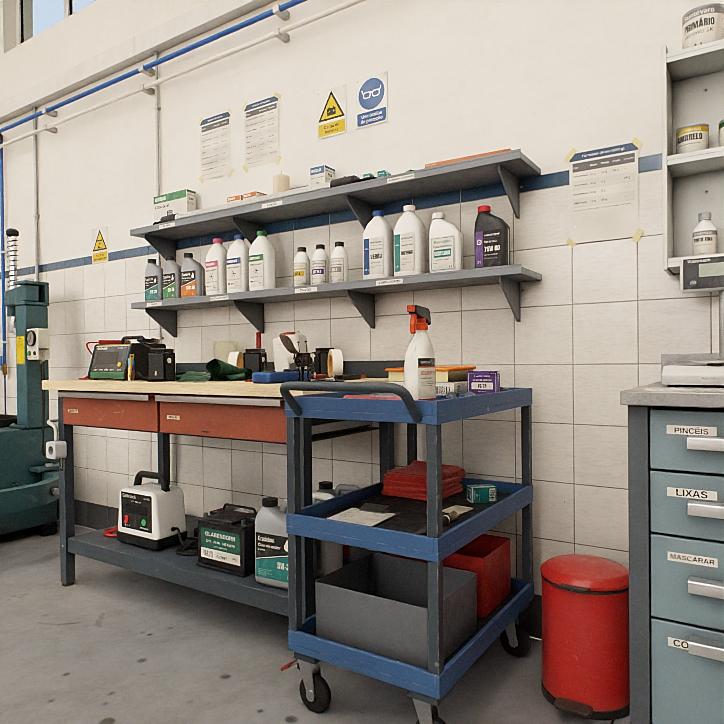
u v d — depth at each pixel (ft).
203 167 9.747
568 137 6.579
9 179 13.128
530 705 5.520
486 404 5.397
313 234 8.535
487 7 7.069
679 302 6.006
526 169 6.536
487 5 7.069
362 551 7.435
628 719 5.290
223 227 9.188
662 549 4.149
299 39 8.628
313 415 5.214
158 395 7.224
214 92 9.596
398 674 4.777
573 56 6.538
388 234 7.314
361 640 5.186
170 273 9.459
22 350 10.884
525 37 6.826
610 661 5.277
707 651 3.911
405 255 7.102
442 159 7.415
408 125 7.670
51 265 12.258
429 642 4.628
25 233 12.794
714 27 5.459
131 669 6.249
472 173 6.656
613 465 6.368
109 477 11.268
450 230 6.816
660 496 4.152
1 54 13.246
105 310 11.268
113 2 11.010
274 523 6.586
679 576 4.094
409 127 7.663
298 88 8.650
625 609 5.339
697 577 4.033
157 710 5.507
